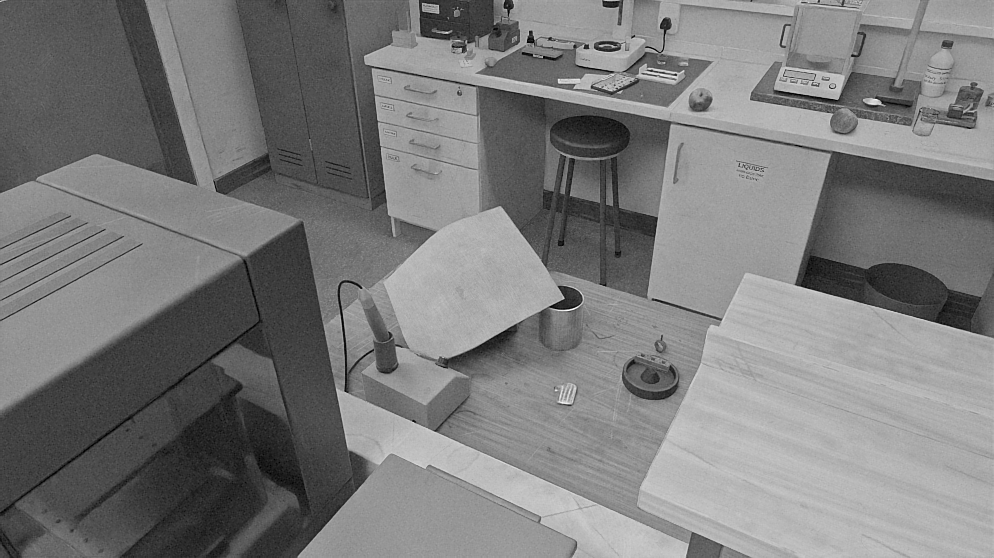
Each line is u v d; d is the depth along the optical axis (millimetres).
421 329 1191
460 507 619
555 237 3267
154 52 3138
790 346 593
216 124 3515
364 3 3036
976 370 566
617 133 2667
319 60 3148
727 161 2264
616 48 2589
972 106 2094
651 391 1117
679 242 2506
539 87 2464
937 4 2283
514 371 1189
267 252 596
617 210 2967
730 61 2672
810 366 526
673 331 1271
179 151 3427
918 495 466
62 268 563
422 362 1099
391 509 619
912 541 438
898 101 2189
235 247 587
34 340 489
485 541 591
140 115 3331
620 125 2731
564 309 1269
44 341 487
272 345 635
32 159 2955
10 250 586
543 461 1027
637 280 2968
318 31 3065
